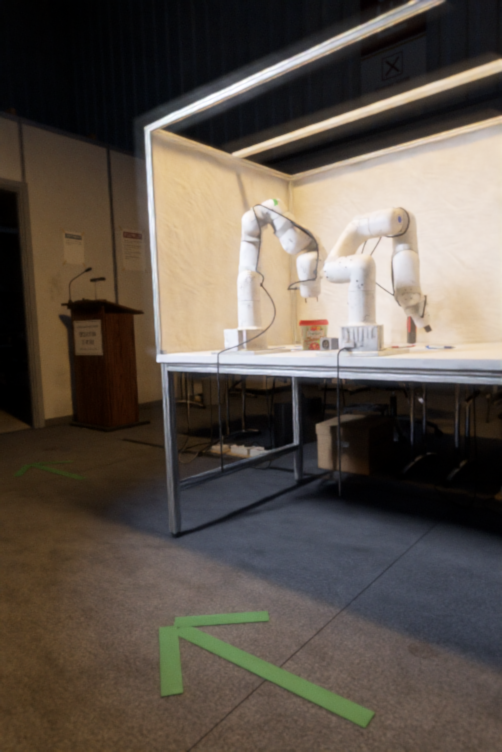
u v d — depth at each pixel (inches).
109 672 48.18
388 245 88.91
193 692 45.12
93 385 172.99
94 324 169.25
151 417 192.64
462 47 213.01
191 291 82.06
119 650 51.47
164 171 77.29
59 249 182.60
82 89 382.84
